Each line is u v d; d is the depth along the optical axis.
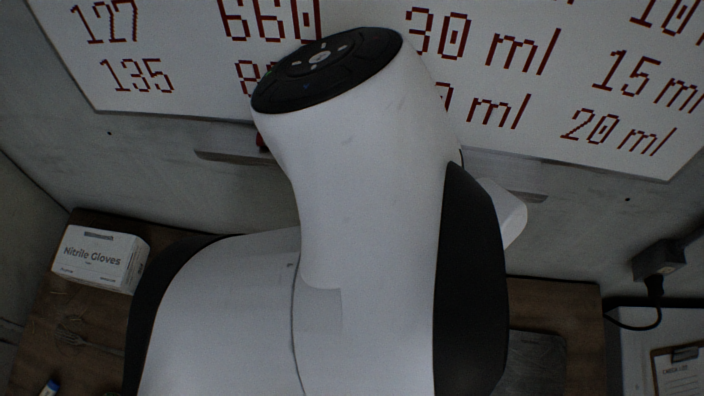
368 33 0.148
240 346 0.129
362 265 0.120
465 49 0.307
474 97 0.353
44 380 0.601
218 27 0.317
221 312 0.135
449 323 0.110
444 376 0.107
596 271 0.711
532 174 0.409
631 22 0.245
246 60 0.351
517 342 0.675
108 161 0.600
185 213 0.741
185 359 0.136
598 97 0.320
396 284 0.116
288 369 0.122
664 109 0.310
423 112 0.144
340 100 0.127
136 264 0.719
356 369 0.113
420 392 0.108
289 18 0.303
